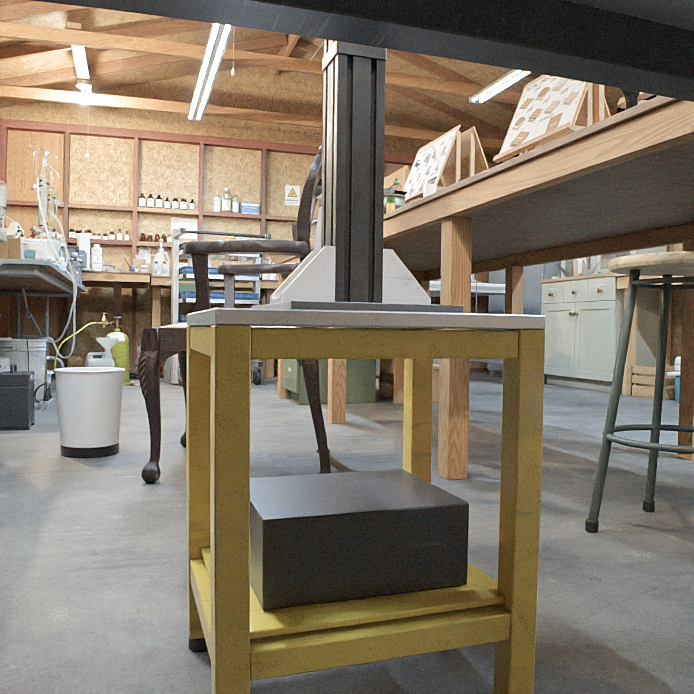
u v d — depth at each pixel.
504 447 0.743
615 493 1.817
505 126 6.483
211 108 5.619
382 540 0.734
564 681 0.825
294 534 0.701
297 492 0.809
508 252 3.363
